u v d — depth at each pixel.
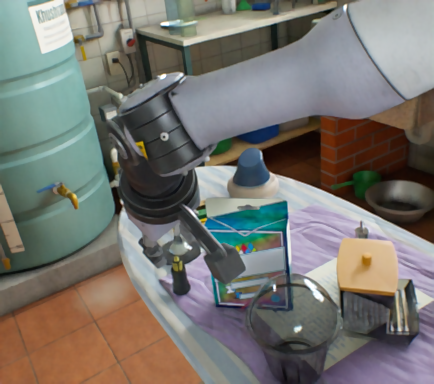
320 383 0.489
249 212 0.544
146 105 0.276
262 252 0.542
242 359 0.525
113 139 0.338
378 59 0.220
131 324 1.848
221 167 0.948
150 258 0.506
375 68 0.222
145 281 0.662
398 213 2.135
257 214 0.543
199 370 0.527
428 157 2.572
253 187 0.793
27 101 1.761
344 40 0.225
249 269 0.559
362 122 2.376
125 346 1.755
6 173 1.813
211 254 0.396
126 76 2.571
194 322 0.583
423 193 2.296
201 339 0.558
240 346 0.541
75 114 1.954
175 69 2.847
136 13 2.612
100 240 2.167
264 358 0.522
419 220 2.235
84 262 2.090
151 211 0.397
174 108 0.276
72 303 1.997
